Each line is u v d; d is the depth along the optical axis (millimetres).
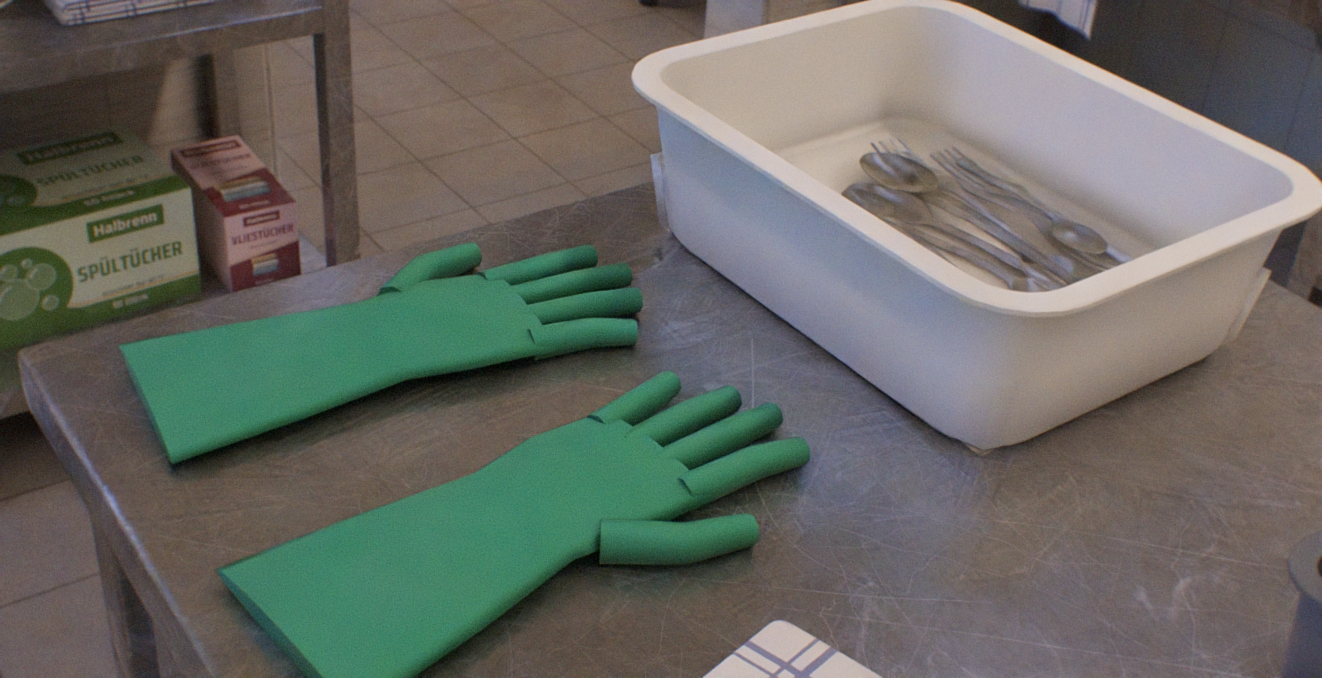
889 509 817
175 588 738
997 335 806
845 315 898
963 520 813
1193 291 880
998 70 1072
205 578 745
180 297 2166
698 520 775
